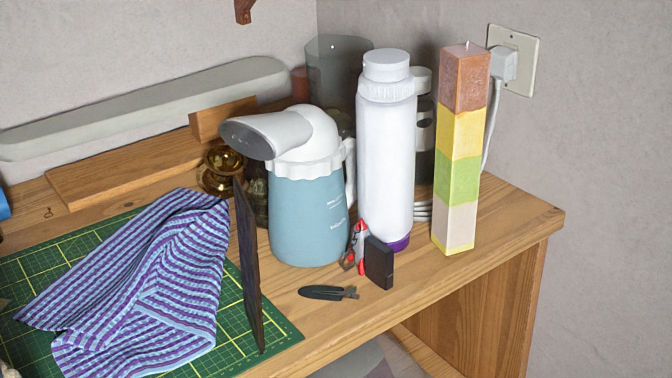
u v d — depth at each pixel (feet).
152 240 2.659
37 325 2.401
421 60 3.390
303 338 2.307
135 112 3.145
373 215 2.610
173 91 3.339
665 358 2.771
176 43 3.558
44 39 3.146
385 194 2.543
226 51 3.760
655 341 2.783
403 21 3.403
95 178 3.235
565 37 2.644
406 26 3.397
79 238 2.878
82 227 2.967
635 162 2.575
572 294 3.079
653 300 2.722
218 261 2.633
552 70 2.748
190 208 3.041
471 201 2.587
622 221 2.716
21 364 2.251
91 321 2.325
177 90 3.349
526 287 3.202
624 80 2.496
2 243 2.885
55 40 3.178
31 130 3.014
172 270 2.633
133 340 2.313
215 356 2.248
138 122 3.151
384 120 2.381
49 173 3.297
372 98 2.364
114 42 3.354
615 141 2.616
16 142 2.915
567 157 2.836
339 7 3.814
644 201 2.600
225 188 3.082
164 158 3.384
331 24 3.936
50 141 2.956
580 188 2.835
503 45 2.879
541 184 3.008
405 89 2.354
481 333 3.619
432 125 3.031
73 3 3.159
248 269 2.163
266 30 3.863
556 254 3.077
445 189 2.556
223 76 3.487
